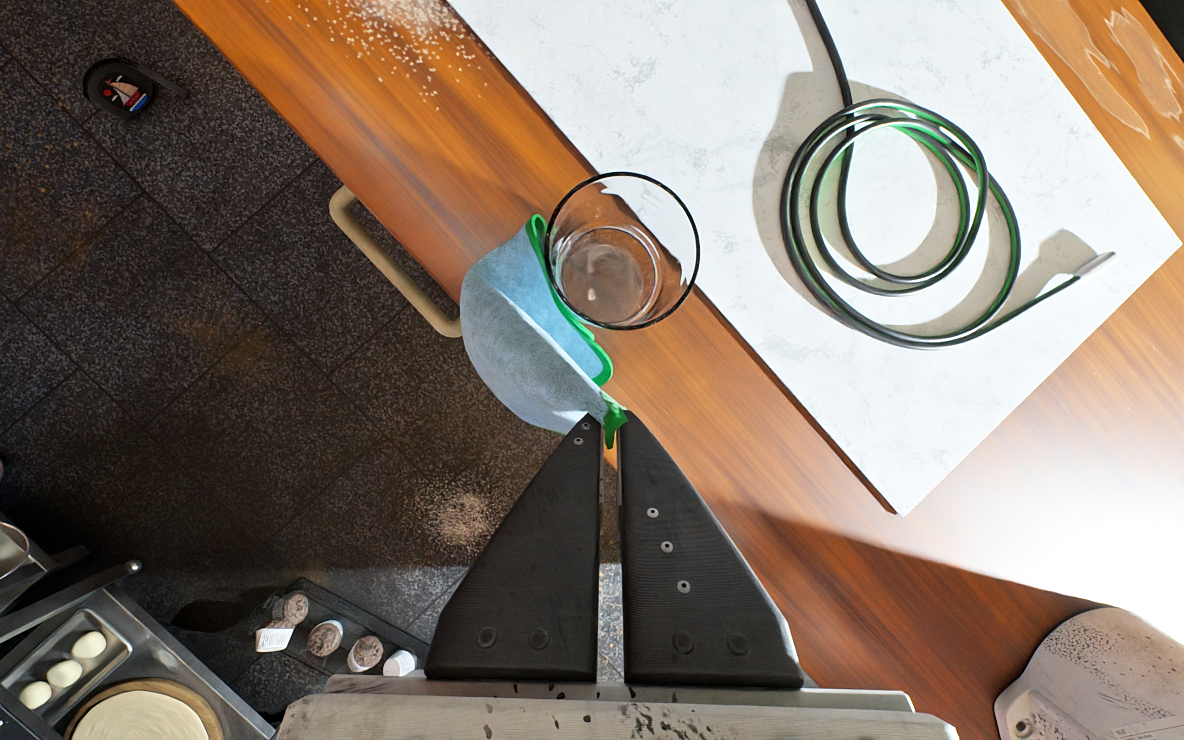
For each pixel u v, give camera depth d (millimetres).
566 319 291
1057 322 345
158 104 1044
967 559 350
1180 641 369
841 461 338
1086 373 353
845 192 322
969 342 334
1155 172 351
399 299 1106
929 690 352
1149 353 357
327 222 1085
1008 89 335
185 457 1078
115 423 1062
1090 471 356
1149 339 356
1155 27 346
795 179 320
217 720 1001
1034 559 355
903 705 95
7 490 1048
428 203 306
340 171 301
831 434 334
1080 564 359
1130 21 344
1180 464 363
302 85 297
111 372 1057
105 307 1051
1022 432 350
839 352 332
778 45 319
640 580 112
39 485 1054
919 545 346
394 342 1109
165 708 973
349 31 298
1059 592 358
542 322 311
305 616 1080
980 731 357
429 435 1124
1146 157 350
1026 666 358
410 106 303
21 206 1028
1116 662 323
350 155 301
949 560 349
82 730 961
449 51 304
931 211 333
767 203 323
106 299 1051
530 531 124
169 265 1059
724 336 327
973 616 352
